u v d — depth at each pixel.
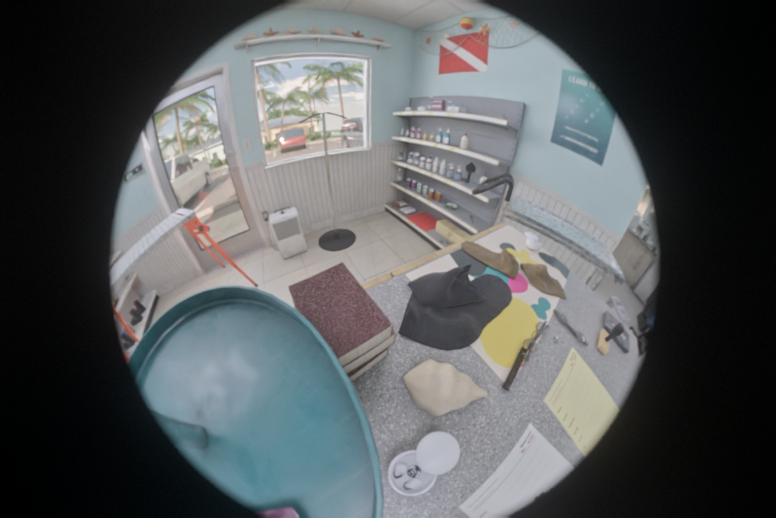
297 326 0.127
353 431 0.077
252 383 0.089
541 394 0.161
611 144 0.401
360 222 2.377
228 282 1.506
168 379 0.065
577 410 0.121
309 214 2.045
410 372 0.192
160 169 0.739
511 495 0.068
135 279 0.862
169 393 0.057
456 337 0.239
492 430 0.142
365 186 2.231
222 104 0.841
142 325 0.748
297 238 1.732
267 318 0.130
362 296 0.177
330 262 1.780
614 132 0.340
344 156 1.841
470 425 0.152
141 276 0.927
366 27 0.889
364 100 1.577
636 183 0.335
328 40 0.878
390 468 0.107
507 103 0.893
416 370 0.189
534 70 0.569
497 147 1.176
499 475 0.095
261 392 0.086
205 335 0.107
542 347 0.216
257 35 0.508
